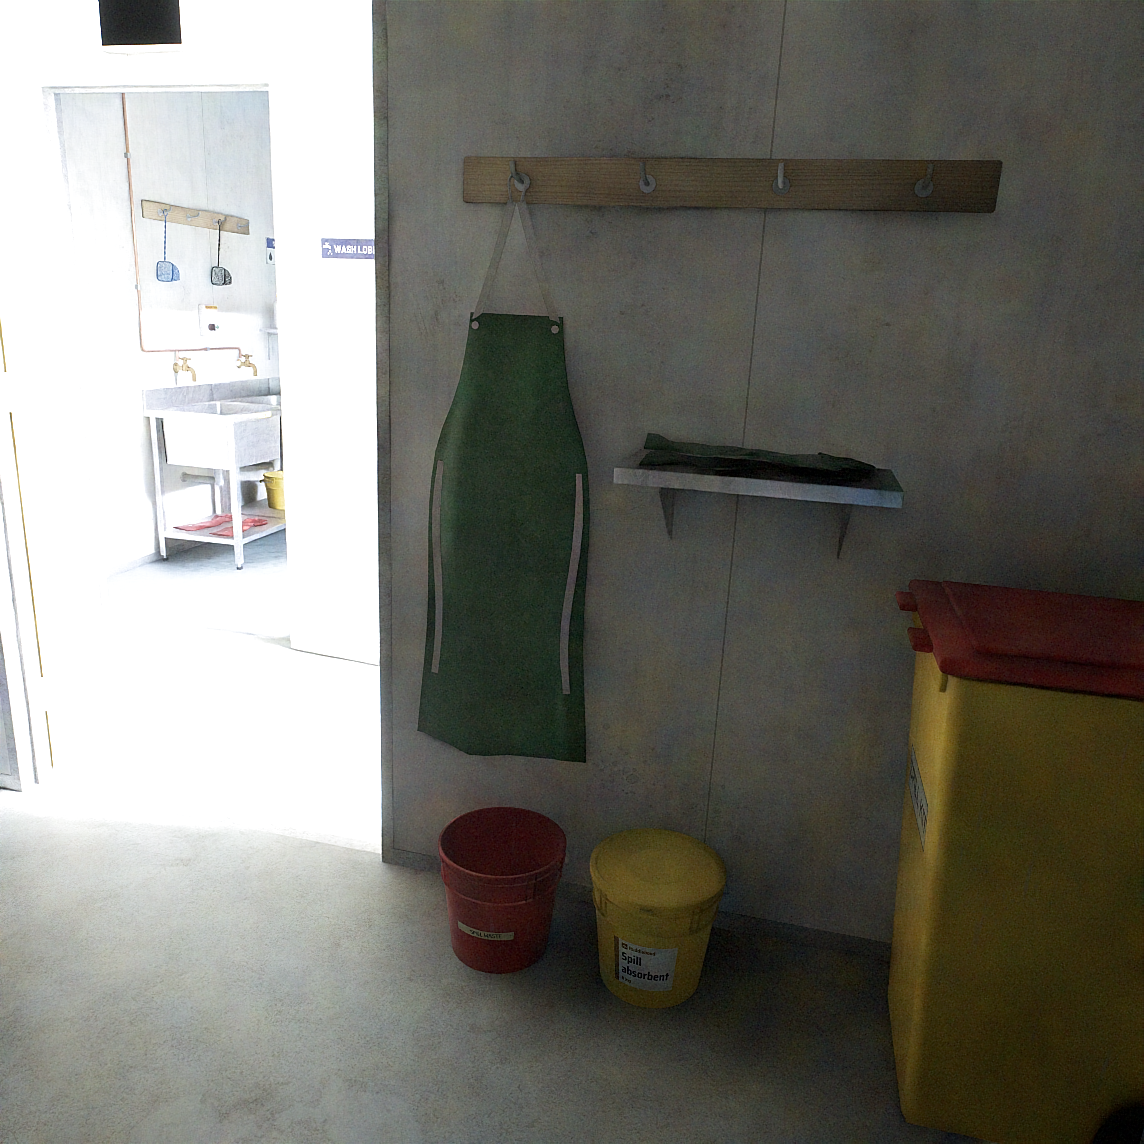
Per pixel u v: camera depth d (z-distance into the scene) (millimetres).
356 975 1918
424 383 1968
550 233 1823
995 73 1572
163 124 4569
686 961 1838
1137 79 1525
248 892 2170
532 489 1893
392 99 1833
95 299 4261
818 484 1564
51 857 2268
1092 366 1648
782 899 2068
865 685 1897
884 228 1674
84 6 3294
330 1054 1712
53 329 3665
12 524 2426
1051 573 1753
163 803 2533
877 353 1731
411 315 1936
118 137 4290
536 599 1947
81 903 2103
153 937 2002
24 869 2216
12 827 2387
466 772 2188
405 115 1835
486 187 1813
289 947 1991
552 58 1740
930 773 1492
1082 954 1419
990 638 1379
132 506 4652
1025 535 1748
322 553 3527
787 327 1758
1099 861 1366
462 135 1817
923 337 1704
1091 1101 1495
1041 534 1740
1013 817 1378
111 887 2164
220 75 3231
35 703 2569
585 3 1702
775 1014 1865
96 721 3001
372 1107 1603
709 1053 1757
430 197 1864
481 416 1893
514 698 2026
